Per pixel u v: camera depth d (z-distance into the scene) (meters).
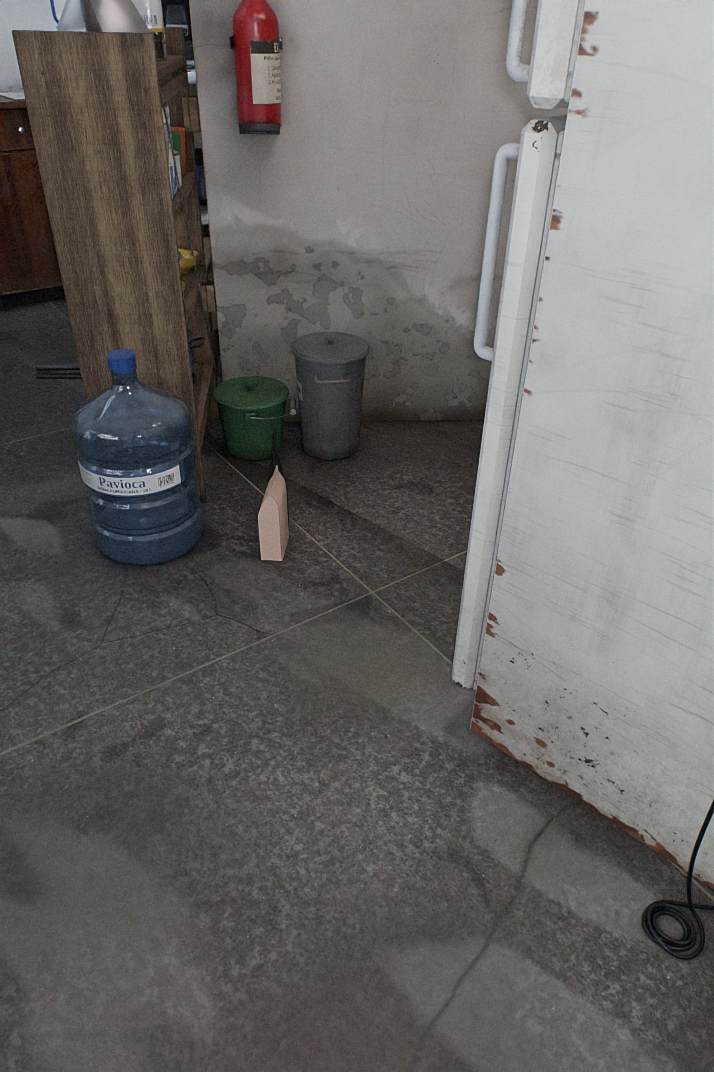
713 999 1.057
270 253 2.177
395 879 1.193
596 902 1.169
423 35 1.901
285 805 1.300
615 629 1.072
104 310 1.758
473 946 1.111
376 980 1.069
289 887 1.179
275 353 2.351
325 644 1.630
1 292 3.275
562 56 0.809
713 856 1.125
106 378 1.854
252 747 1.400
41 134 1.544
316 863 1.213
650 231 0.815
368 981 1.068
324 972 1.076
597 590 1.065
